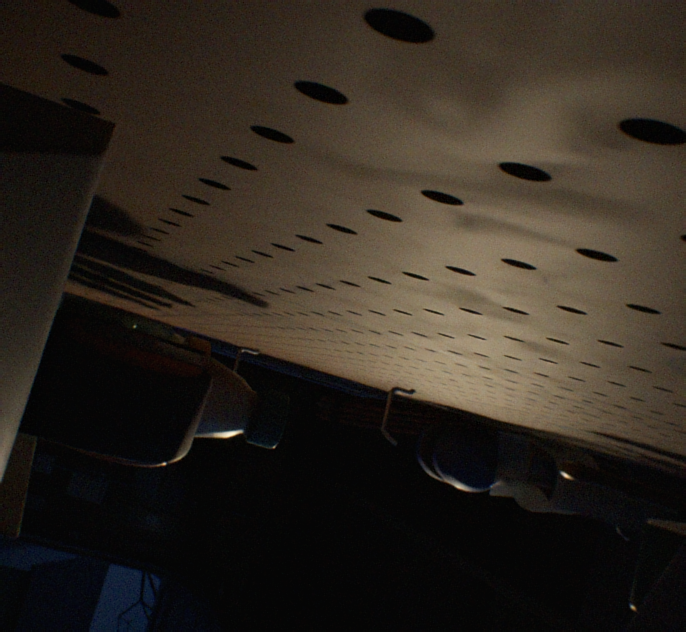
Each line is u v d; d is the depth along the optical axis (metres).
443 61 0.087
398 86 0.097
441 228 0.158
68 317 0.383
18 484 0.358
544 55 0.079
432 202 0.142
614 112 0.087
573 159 0.103
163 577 5.204
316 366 1.133
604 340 0.228
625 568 1.387
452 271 0.196
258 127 0.129
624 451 0.873
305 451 5.366
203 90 0.120
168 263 0.373
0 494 0.330
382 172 0.133
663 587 0.079
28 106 0.081
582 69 0.080
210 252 0.293
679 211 0.110
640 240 0.128
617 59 0.076
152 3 0.095
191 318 0.838
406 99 0.100
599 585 1.433
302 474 5.454
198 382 0.353
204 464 5.233
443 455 1.148
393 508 3.859
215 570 5.240
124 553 5.113
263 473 5.318
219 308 0.566
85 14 0.104
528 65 0.082
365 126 0.114
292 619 4.891
